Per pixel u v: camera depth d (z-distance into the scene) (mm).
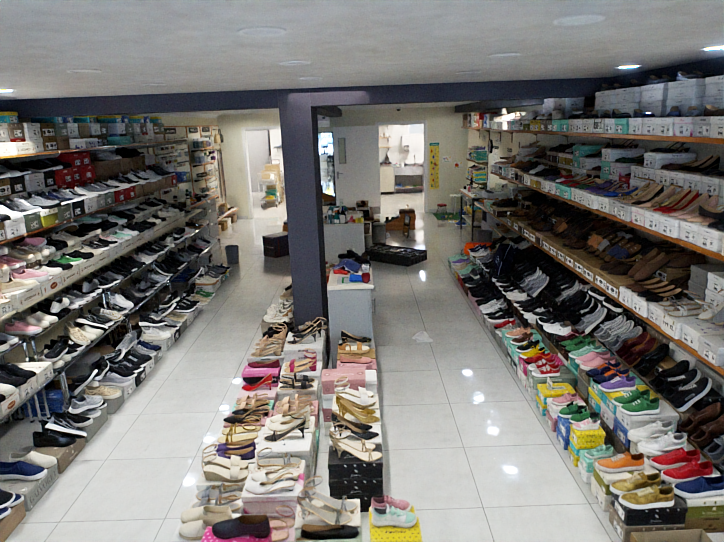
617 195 4274
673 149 4074
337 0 1444
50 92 4141
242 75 3401
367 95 4777
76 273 4794
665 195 3720
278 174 15588
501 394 4355
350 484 3041
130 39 1925
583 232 5273
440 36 2126
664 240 4497
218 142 12130
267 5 1472
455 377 4673
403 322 6002
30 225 4385
